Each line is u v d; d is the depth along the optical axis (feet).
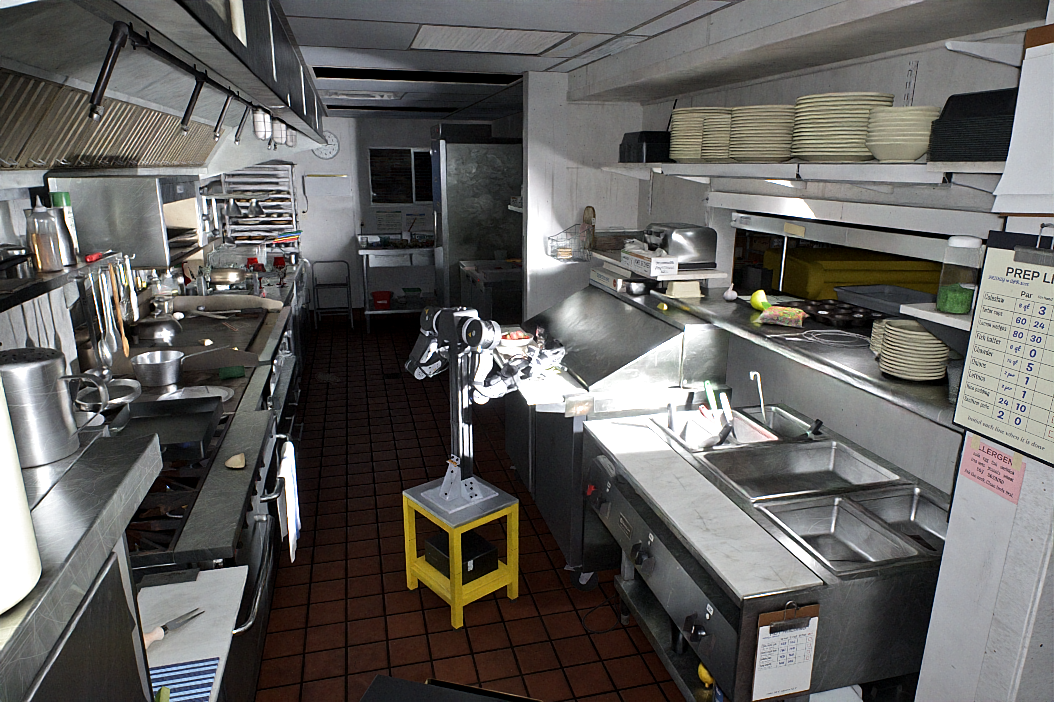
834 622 5.076
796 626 4.935
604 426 7.936
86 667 1.599
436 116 23.278
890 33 5.839
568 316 11.244
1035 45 3.841
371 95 16.609
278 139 15.453
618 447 7.348
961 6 4.841
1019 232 4.060
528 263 12.707
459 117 23.714
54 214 7.466
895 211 6.602
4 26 5.899
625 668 8.122
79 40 7.055
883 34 5.885
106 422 7.549
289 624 8.858
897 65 6.696
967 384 4.393
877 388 6.019
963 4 4.781
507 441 12.508
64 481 1.914
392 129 24.564
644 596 8.350
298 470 13.296
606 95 11.202
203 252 16.186
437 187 21.053
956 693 4.712
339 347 22.192
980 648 4.502
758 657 4.930
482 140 20.159
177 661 4.058
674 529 5.825
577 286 13.070
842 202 7.305
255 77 4.504
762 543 5.497
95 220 9.325
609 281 11.185
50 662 1.432
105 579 1.745
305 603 9.286
